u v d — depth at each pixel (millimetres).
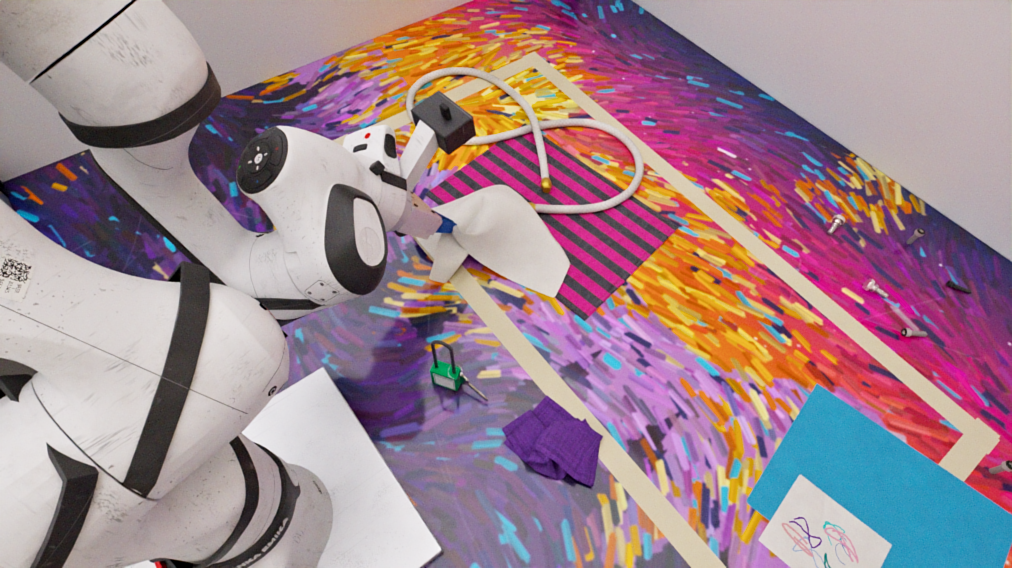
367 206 570
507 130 1039
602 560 659
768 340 828
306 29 1059
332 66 1112
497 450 722
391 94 1076
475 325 818
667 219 940
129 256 852
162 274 838
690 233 929
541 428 733
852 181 1012
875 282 894
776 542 679
